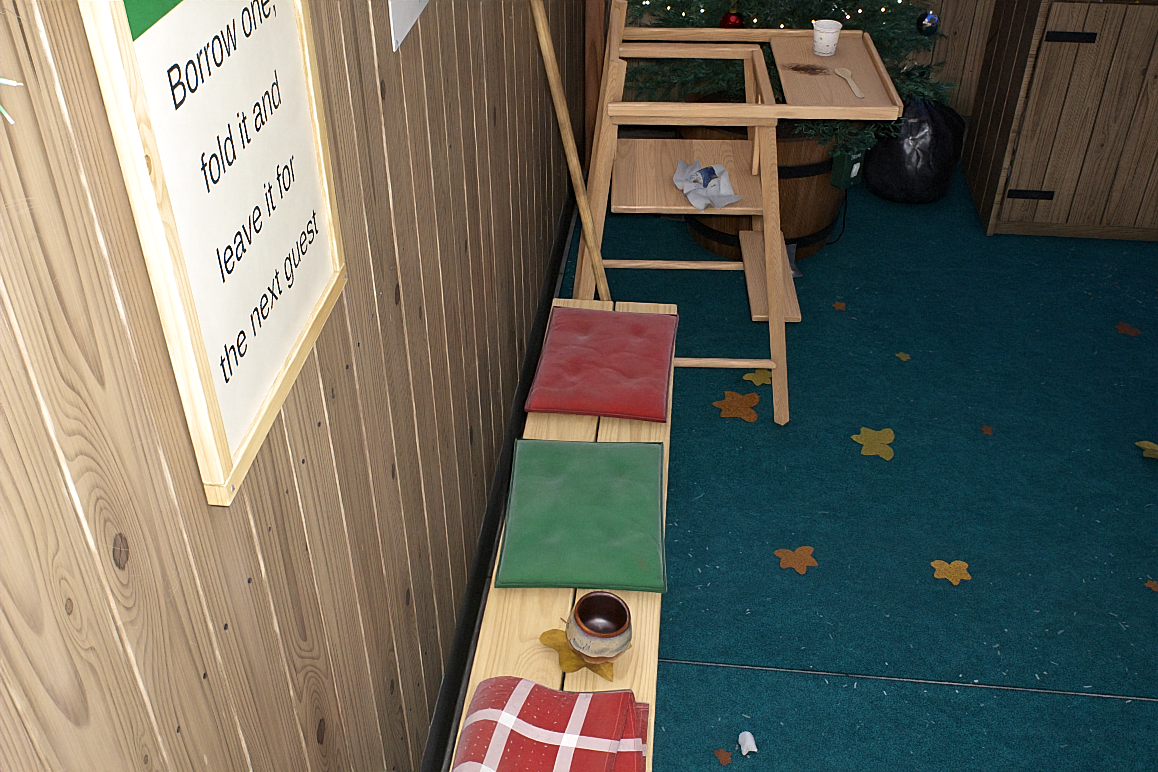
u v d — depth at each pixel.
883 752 1.970
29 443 0.646
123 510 0.760
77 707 0.717
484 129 1.977
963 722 2.021
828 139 2.887
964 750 1.974
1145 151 3.218
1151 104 3.138
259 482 1.005
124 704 0.780
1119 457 2.609
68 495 0.697
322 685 1.230
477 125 1.911
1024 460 2.600
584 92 3.691
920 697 2.064
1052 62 3.098
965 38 3.647
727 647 2.158
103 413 0.725
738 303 3.137
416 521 1.640
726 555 2.354
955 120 3.504
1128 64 3.080
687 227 3.473
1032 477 2.552
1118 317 3.082
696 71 2.851
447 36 1.645
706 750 1.973
